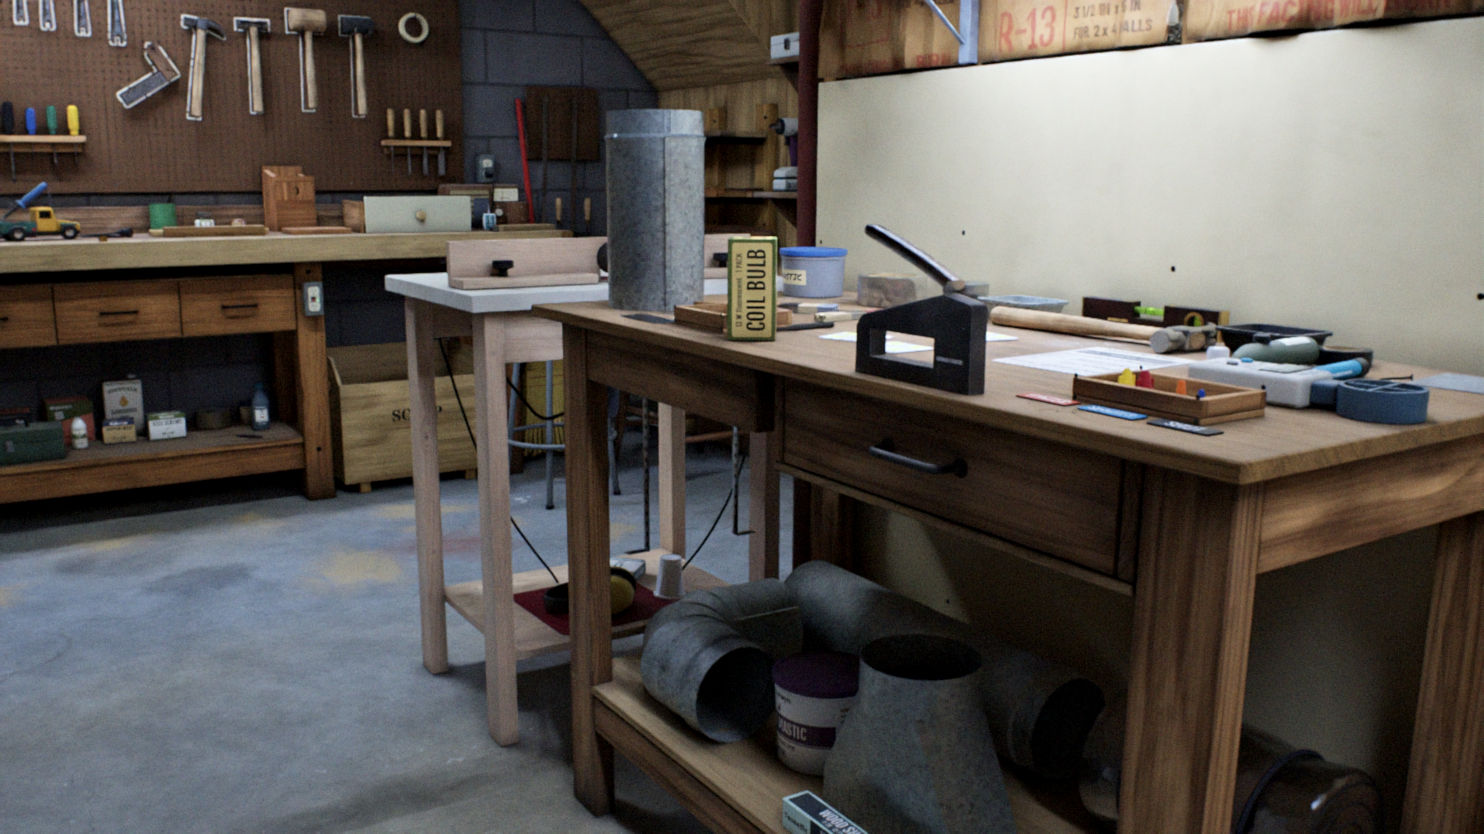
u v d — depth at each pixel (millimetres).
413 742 2289
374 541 3565
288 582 3194
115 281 3595
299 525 3724
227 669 2620
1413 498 1063
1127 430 968
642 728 1830
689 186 1822
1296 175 1437
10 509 3873
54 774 2139
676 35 4495
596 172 4931
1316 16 1395
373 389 4062
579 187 4901
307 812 2027
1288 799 1282
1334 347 1345
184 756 2218
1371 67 1344
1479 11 1243
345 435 4036
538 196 4815
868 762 1498
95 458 3643
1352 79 1364
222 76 4089
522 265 2287
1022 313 1629
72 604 3008
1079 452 1041
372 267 4409
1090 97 1689
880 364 1221
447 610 2997
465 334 2554
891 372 1208
